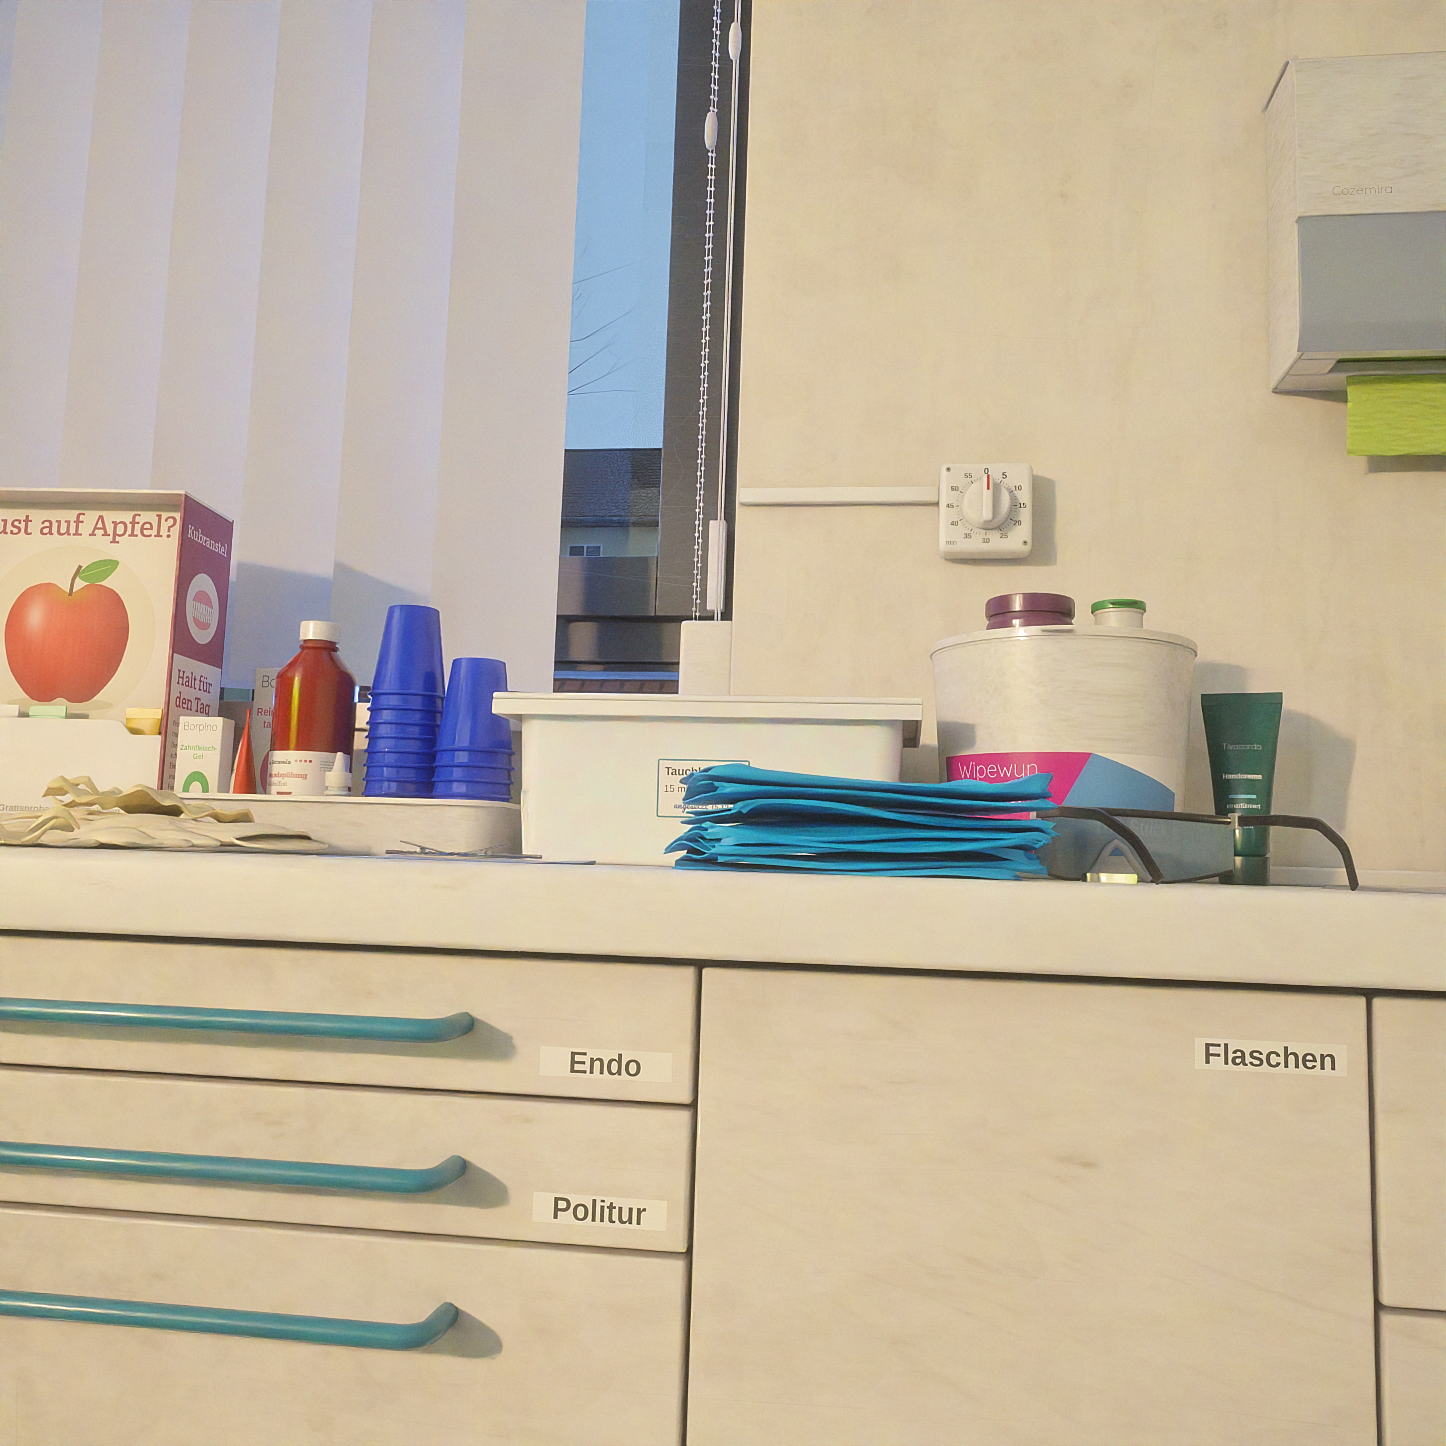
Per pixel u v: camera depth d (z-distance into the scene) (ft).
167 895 2.045
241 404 4.469
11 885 2.084
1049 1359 1.843
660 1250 1.939
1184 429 3.705
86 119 4.685
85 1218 2.069
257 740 3.857
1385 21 3.764
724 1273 1.920
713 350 4.721
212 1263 2.030
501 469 4.271
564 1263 1.954
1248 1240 1.825
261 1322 1.884
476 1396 1.949
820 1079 1.934
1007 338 3.809
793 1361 1.891
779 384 3.890
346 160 4.513
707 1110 1.952
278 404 4.343
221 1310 1.906
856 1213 1.904
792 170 3.966
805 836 2.155
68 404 4.401
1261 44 3.808
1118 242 3.797
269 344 4.347
